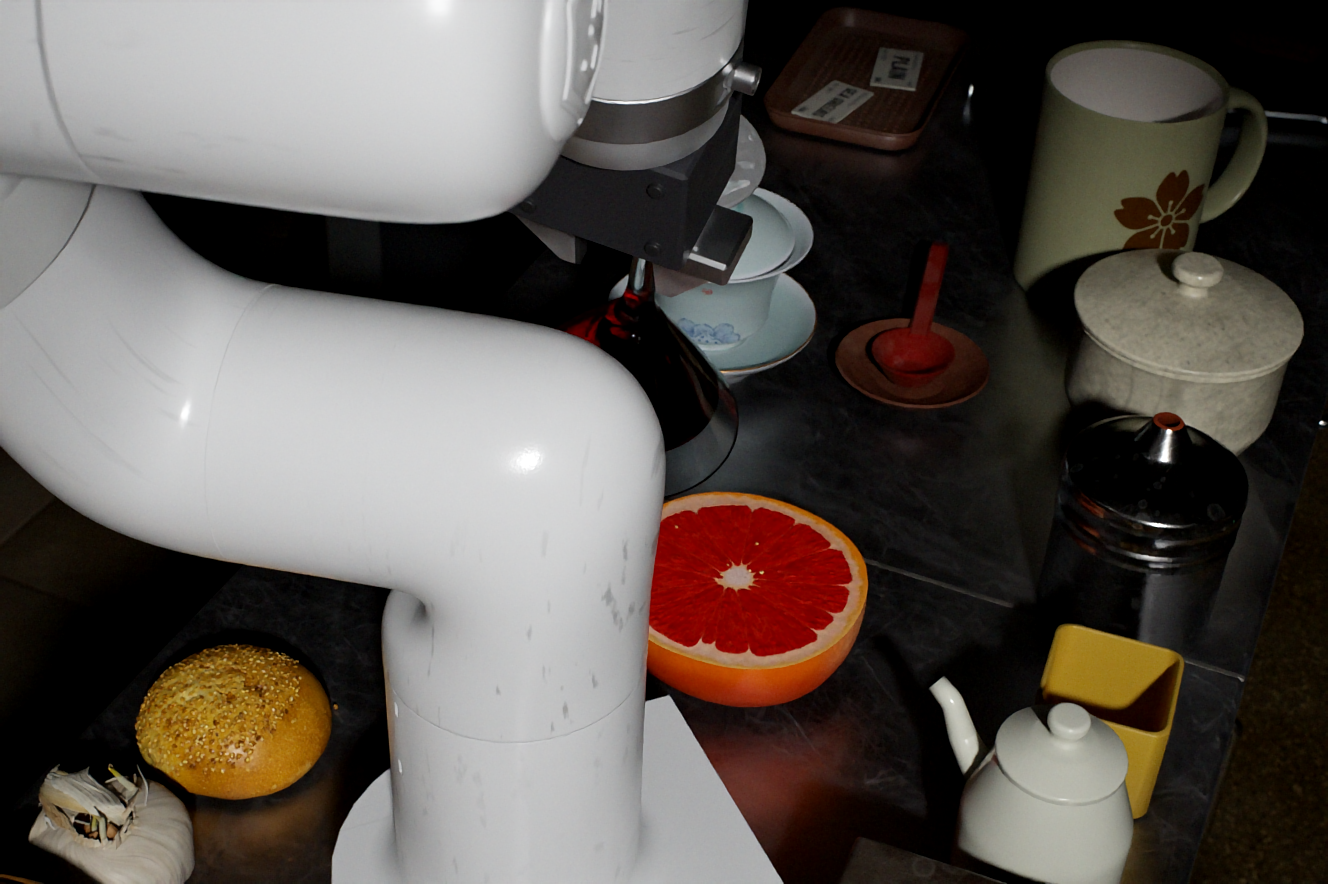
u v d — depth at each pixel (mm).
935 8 1350
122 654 2165
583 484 493
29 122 332
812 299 1045
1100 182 989
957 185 1150
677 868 630
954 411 967
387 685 561
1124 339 897
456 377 495
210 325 505
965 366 981
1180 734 792
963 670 818
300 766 743
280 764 737
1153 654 763
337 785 753
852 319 1030
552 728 538
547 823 563
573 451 492
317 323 508
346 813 742
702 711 793
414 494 492
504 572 500
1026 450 943
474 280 2110
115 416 485
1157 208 994
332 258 2107
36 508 2363
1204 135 977
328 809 743
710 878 628
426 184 327
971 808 682
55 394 464
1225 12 1362
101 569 2278
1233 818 2028
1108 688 781
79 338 460
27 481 2404
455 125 317
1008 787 664
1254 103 1035
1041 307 1047
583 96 344
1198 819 756
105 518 514
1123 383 905
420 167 323
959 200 1136
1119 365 902
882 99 1231
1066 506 804
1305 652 2237
